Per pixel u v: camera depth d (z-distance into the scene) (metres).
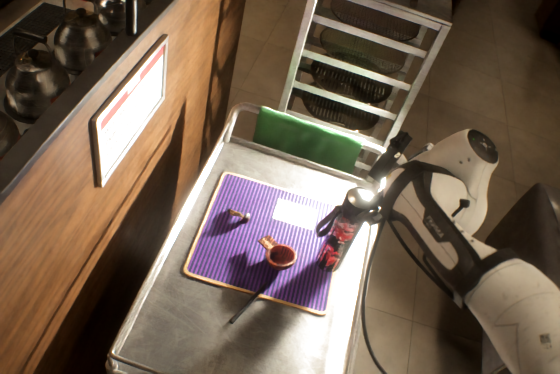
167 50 1.132
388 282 2.311
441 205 0.714
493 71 3.861
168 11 1.067
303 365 1.078
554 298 0.569
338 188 1.454
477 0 4.777
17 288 0.801
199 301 1.129
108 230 1.186
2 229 0.698
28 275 0.829
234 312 1.129
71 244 0.982
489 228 2.682
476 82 3.683
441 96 3.444
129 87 0.997
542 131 3.445
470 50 4.010
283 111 1.670
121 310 1.554
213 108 1.946
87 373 1.381
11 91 1.180
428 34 4.029
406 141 0.949
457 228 0.670
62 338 1.092
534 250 1.700
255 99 2.995
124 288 1.507
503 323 0.581
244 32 3.465
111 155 1.027
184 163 1.769
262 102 2.989
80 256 1.053
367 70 1.505
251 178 1.406
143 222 1.482
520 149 3.235
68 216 0.925
